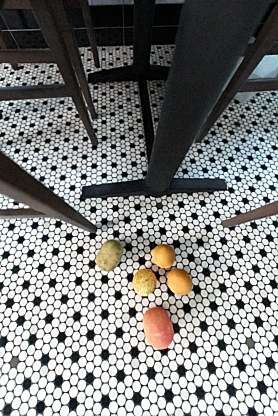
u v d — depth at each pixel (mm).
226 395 326
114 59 714
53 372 337
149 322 313
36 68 689
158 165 300
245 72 331
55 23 254
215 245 431
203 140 556
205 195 483
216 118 448
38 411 316
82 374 336
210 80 146
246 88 373
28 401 321
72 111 601
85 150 539
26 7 514
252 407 320
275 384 332
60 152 535
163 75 631
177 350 351
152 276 378
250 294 390
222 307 380
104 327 365
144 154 534
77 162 522
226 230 445
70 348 352
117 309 378
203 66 137
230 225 415
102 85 653
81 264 412
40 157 528
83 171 510
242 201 476
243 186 494
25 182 154
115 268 409
